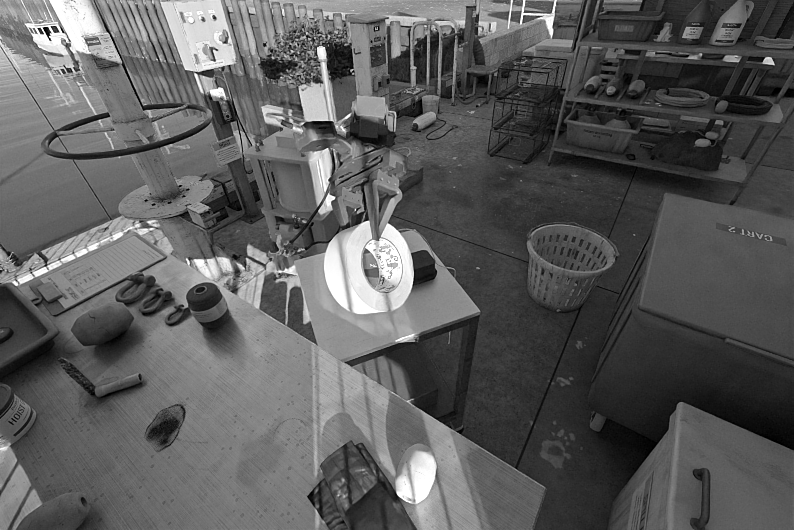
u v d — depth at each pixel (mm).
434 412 1422
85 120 1893
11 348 903
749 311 1019
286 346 883
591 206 2979
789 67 4781
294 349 875
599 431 1559
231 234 2841
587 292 1977
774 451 890
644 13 2908
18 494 647
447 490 629
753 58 3006
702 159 2961
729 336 958
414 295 1121
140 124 1748
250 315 967
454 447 684
